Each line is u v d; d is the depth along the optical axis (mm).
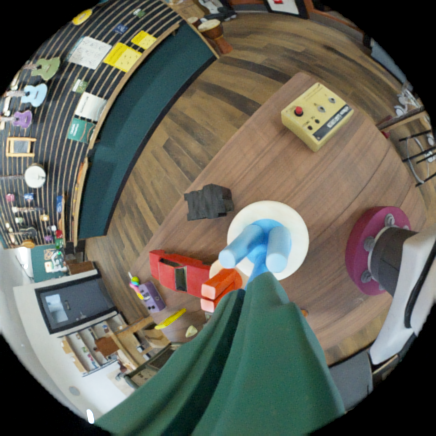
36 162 642
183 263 319
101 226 2195
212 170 324
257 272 88
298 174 233
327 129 159
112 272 2497
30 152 513
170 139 1413
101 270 2988
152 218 1597
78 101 633
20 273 1266
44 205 1006
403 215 86
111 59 506
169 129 1420
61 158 905
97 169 1398
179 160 1353
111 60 515
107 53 430
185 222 372
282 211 113
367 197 160
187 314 394
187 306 390
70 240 1764
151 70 864
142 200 1690
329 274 204
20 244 791
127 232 1943
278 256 58
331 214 205
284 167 246
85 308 2156
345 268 186
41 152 639
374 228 128
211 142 1165
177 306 414
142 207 1695
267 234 120
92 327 1907
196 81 1212
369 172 152
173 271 309
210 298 173
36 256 2985
